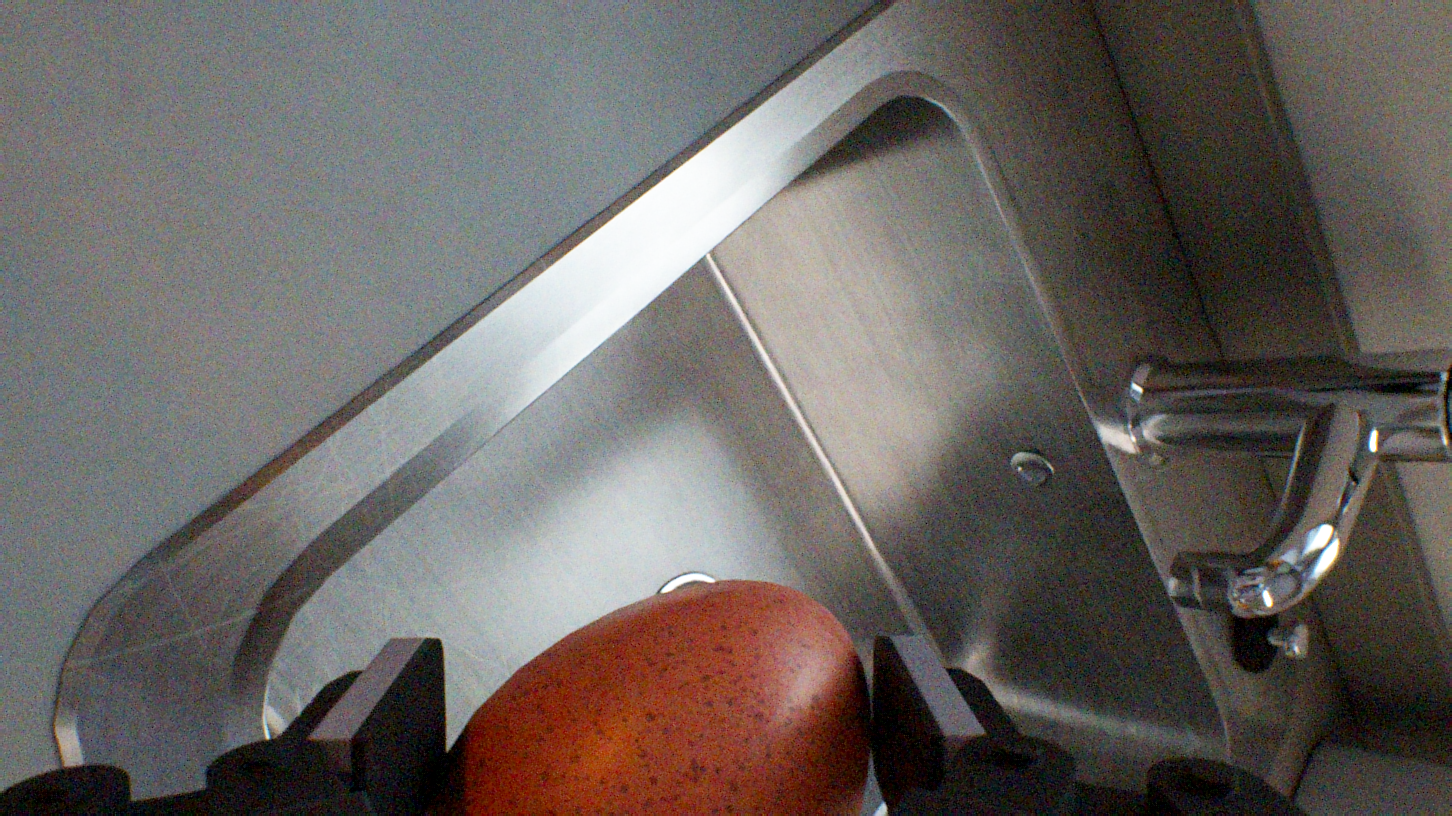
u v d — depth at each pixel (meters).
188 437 0.232
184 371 0.232
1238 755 0.537
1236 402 0.436
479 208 0.278
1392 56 0.421
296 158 0.248
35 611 0.214
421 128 0.268
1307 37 0.436
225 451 0.237
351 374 0.255
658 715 0.134
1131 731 0.567
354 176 0.257
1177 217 0.506
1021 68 0.429
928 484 0.550
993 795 0.103
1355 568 0.570
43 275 0.216
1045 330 0.443
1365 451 0.389
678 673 0.138
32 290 0.214
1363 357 0.409
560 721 0.136
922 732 0.123
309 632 0.408
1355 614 0.590
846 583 0.597
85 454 0.220
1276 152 0.457
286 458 0.244
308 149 0.250
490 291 0.280
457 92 0.275
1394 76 0.425
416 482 0.262
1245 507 0.555
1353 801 0.561
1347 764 0.580
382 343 0.261
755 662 0.140
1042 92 0.439
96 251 0.222
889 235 0.461
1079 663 0.569
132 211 0.226
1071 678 0.582
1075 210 0.452
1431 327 0.479
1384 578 0.562
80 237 0.220
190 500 0.232
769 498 0.561
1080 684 0.580
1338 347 0.495
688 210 0.318
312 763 0.109
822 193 0.467
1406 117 0.431
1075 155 0.453
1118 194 0.475
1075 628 0.553
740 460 0.549
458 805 0.137
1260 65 0.442
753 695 0.137
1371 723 0.635
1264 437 0.430
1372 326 0.496
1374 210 0.463
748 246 0.517
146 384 0.227
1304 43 0.438
